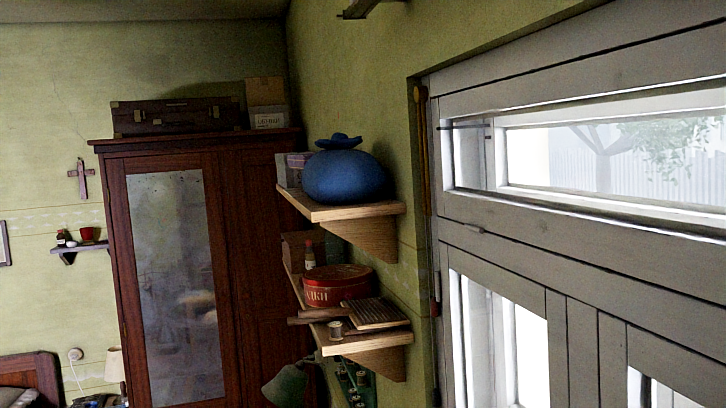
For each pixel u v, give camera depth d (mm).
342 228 1214
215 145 2465
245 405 2610
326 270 1503
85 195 2934
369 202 1206
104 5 2589
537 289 719
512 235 773
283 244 1991
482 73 816
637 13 500
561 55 620
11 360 2884
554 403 704
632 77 514
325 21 1863
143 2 2585
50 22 2830
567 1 550
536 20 608
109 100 2933
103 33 2897
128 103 2455
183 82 3007
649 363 528
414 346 1187
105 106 2931
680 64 459
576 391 652
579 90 594
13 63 2817
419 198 1101
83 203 2950
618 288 561
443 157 1012
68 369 3009
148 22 2941
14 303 2920
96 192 2960
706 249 450
